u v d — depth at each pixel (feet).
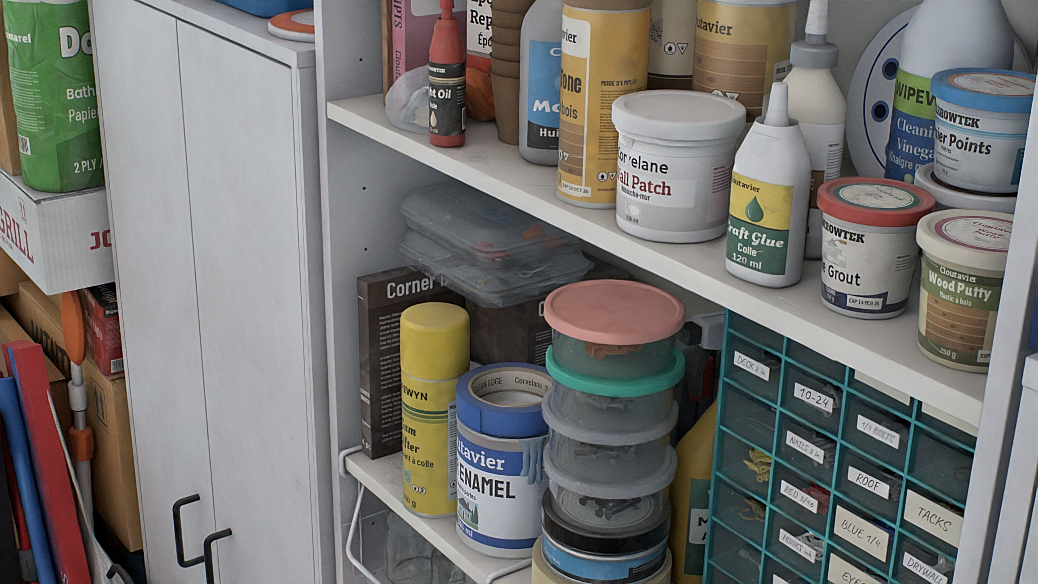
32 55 5.724
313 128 4.276
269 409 4.958
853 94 3.564
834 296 2.716
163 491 6.241
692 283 2.949
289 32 4.293
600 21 3.122
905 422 3.281
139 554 6.862
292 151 4.338
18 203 6.155
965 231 2.484
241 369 5.104
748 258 2.844
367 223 4.428
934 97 2.933
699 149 2.990
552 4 3.457
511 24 3.640
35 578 6.714
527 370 4.168
